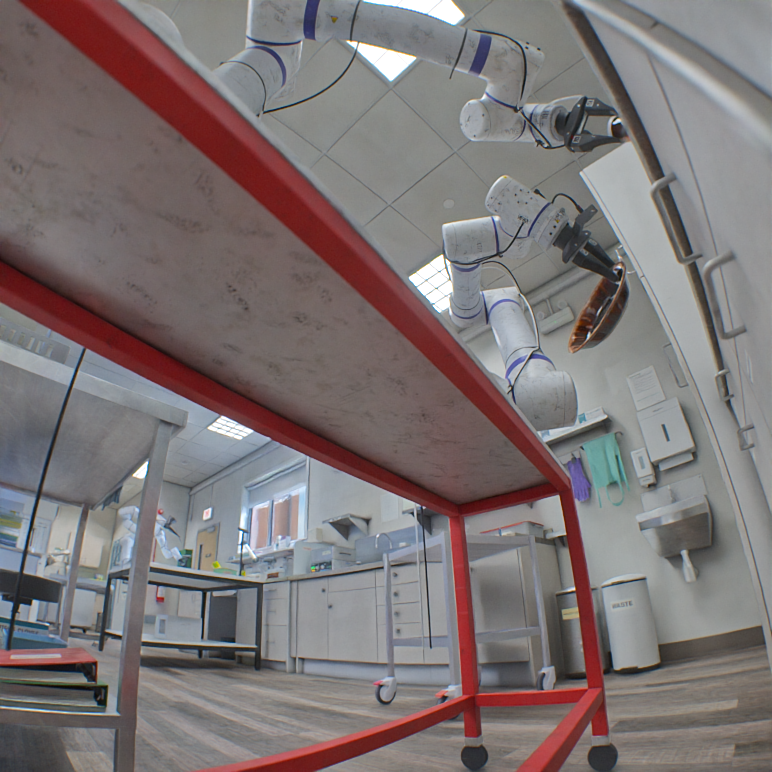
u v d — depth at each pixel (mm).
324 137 2458
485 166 2649
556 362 3317
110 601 5010
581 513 2765
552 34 1851
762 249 241
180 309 492
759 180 185
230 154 294
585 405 3012
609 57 336
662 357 2661
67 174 318
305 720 1560
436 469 980
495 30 1864
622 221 1476
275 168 314
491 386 649
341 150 2545
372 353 586
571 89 2127
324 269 451
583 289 3321
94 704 677
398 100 2254
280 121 2349
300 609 3703
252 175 312
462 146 2530
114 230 381
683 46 193
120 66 222
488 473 1020
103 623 3862
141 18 220
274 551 4918
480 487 1112
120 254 409
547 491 1100
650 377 2688
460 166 2656
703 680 1318
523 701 900
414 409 727
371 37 770
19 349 770
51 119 270
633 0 177
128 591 792
